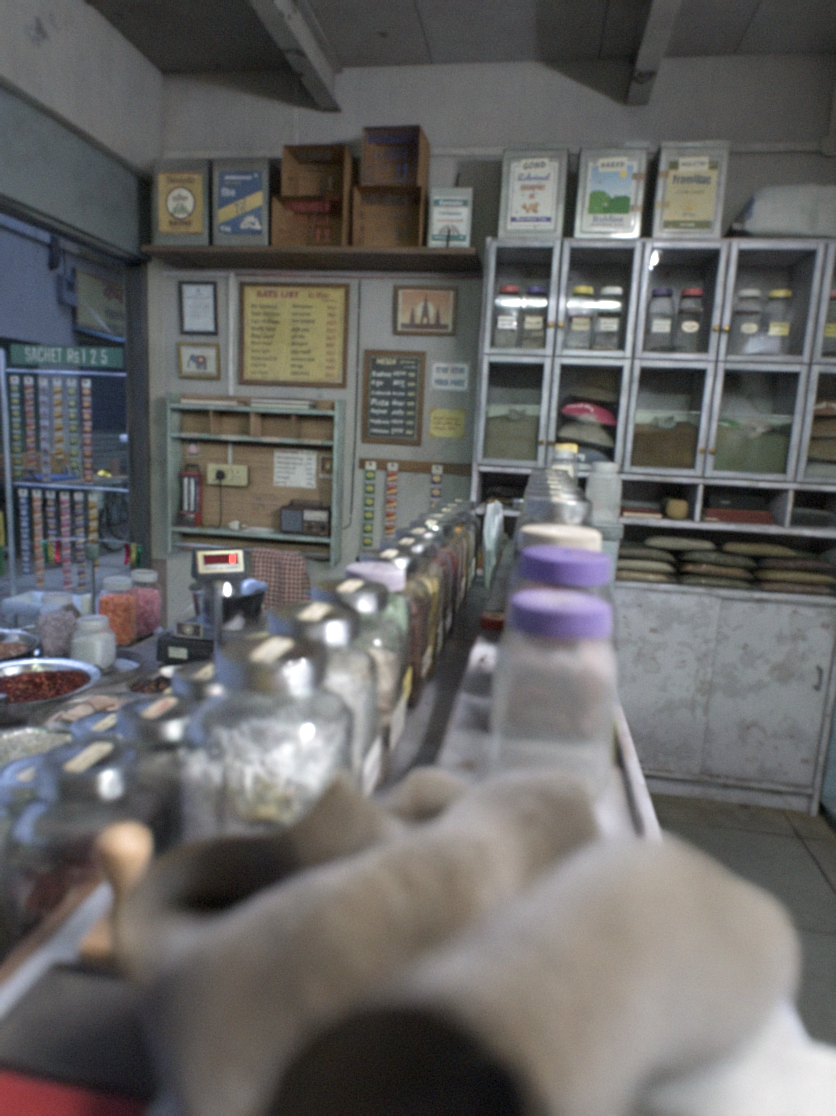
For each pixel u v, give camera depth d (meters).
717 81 2.803
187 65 3.073
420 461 3.223
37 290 7.676
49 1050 0.367
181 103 3.164
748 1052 0.295
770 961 0.236
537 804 0.382
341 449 3.232
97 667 1.784
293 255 2.934
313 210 2.886
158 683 1.631
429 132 3.010
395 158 2.831
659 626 2.854
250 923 0.303
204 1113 0.250
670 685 2.883
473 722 0.690
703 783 2.948
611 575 1.908
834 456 2.673
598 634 0.535
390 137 2.933
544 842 0.364
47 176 2.581
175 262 3.172
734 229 2.609
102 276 8.769
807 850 2.629
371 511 3.279
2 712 1.396
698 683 2.863
